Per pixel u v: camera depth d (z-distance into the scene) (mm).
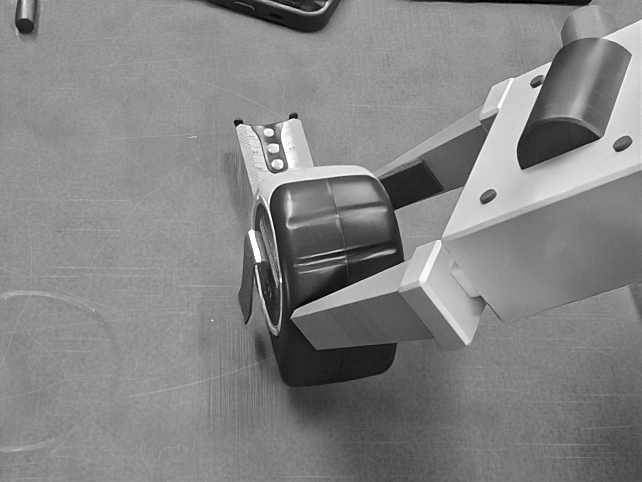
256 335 543
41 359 525
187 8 684
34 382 518
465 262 420
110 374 523
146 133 618
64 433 503
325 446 509
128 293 552
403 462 508
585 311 568
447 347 429
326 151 621
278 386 526
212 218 585
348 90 652
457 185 519
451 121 643
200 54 660
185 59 657
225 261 569
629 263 396
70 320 540
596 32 652
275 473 499
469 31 692
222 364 531
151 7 681
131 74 645
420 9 701
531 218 398
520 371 543
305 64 662
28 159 600
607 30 654
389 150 625
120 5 680
